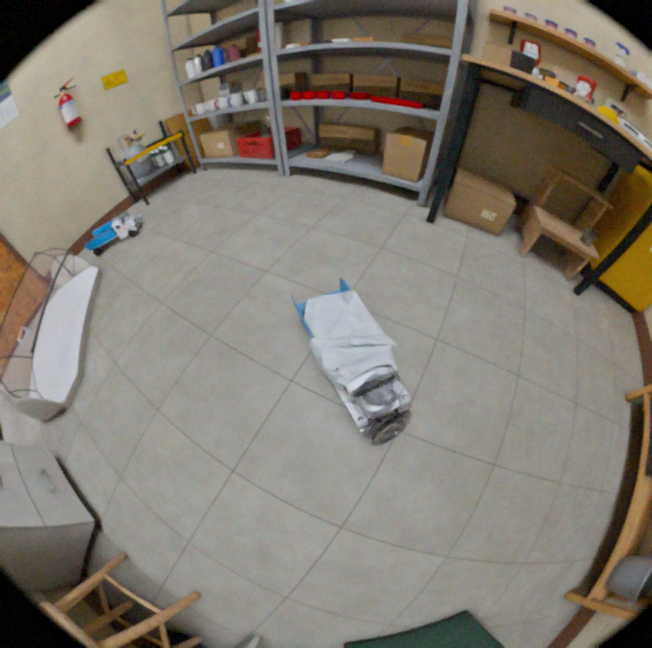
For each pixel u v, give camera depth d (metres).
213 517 0.445
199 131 1.376
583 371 0.659
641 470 0.288
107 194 1.051
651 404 0.404
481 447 0.558
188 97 1.037
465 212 1.018
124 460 0.490
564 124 0.337
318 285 0.836
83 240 1.050
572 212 0.923
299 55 0.646
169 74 0.707
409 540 0.429
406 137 0.847
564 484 0.450
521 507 0.440
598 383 0.626
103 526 0.328
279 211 1.084
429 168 0.916
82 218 0.953
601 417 0.551
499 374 0.670
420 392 0.648
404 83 0.706
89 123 0.520
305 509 0.482
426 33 0.420
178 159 1.306
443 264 0.905
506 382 0.655
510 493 0.472
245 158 1.298
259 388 0.650
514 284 0.869
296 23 0.481
